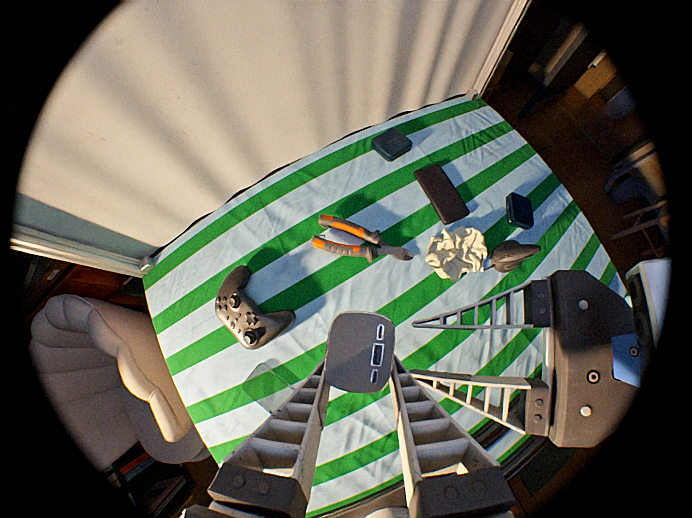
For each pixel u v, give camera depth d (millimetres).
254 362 351
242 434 307
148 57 139
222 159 348
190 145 282
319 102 349
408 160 453
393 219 415
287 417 89
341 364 112
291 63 250
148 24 113
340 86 339
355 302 376
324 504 257
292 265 400
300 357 352
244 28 174
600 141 1348
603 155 1290
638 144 943
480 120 492
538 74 1461
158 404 375
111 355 360
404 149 436
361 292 380
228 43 183
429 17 254
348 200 431
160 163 263
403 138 443
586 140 1346
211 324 373
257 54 215
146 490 642
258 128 339
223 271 403
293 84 287
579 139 1347
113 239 307
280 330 335
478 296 364
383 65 327
